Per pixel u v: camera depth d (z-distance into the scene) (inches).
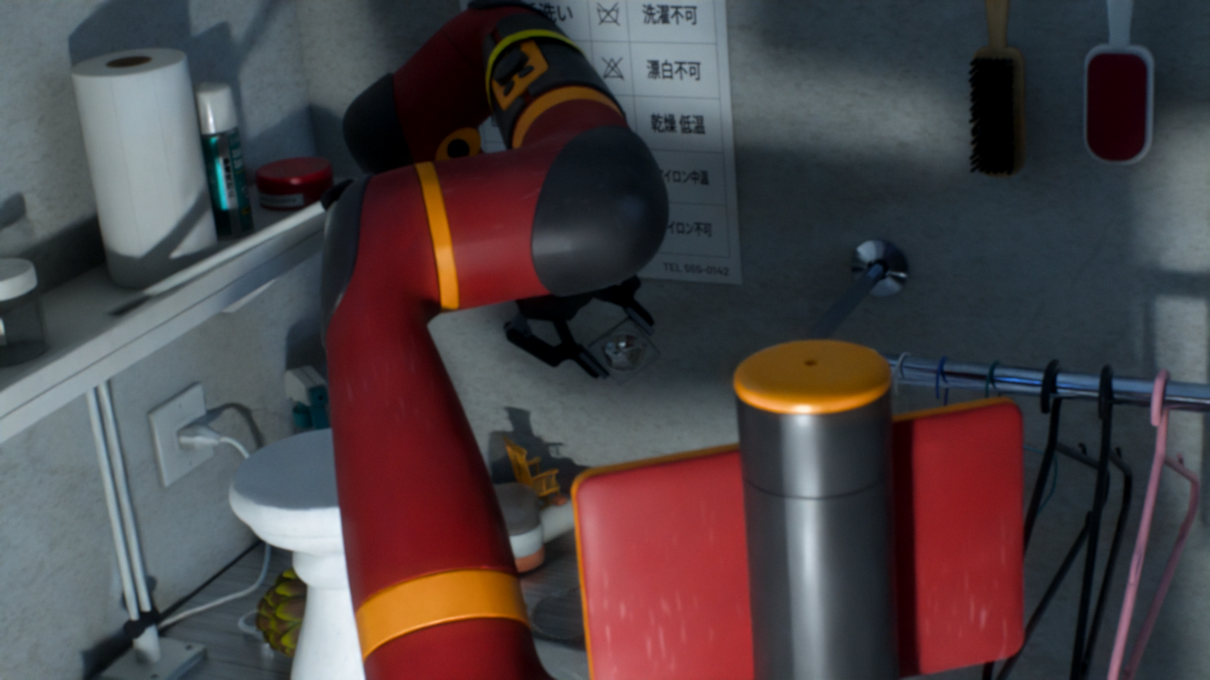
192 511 80.16
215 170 73.80
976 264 74.57
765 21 74.55
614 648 41.64
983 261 74.41
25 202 69.59
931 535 42.38
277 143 83.29
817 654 40.40
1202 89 68.45
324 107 84.89
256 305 82.95
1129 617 60.30
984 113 70.62
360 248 50.03
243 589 80.17
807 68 74.53
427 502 46.78
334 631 57.85
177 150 69.00
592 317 83.01
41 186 70.27
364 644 46.45
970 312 75.43
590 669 42.10
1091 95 68.20
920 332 76.66
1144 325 72.61
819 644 40.30
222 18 79.04
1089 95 68.23
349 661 57.85
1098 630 64.44
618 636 41.53
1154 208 70.78
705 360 81.39
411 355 48.75
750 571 41.01
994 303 74.86
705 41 75.83
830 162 75.59
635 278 70.76
